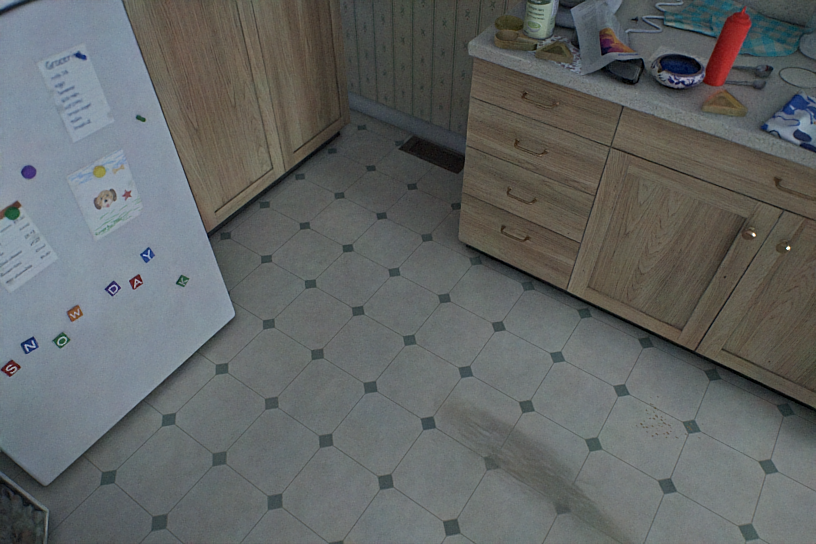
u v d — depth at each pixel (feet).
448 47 8.110
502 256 7.157
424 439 6.037
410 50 8.523
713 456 5.899
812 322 5.327
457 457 5.908
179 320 6.140
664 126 4.947
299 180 8.750
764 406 6.261
